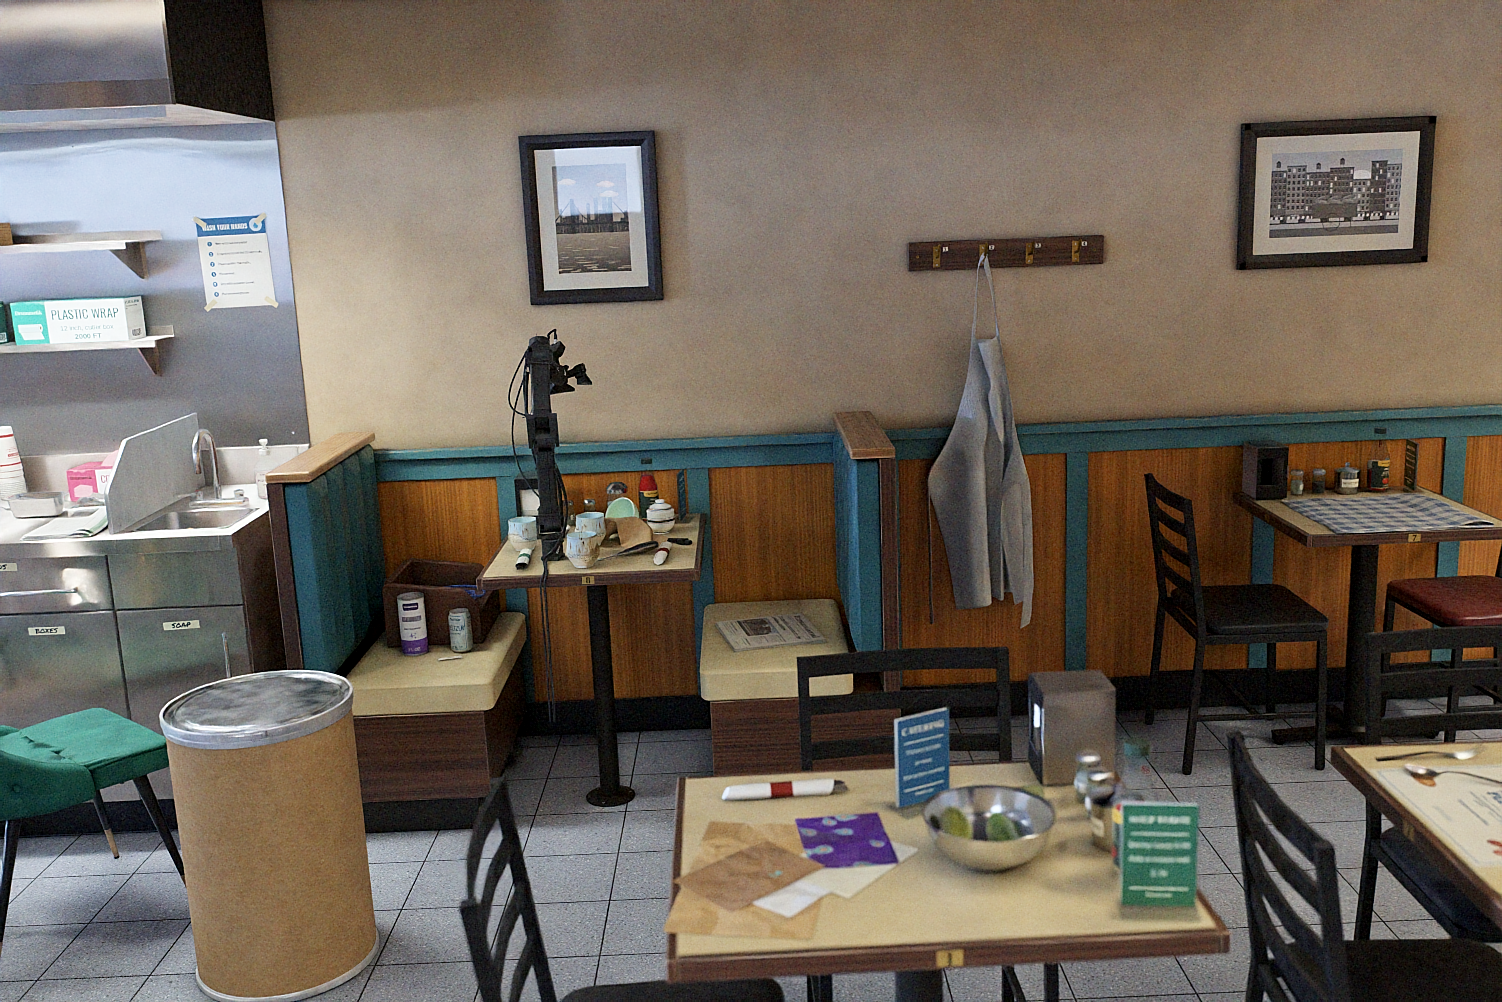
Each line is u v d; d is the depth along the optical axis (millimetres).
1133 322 4431
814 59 4247
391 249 4349
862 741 2768
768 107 4275
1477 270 4412
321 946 3153
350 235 4338
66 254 4334
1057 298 4411
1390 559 4597
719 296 4395
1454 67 4279
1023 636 4636
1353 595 4251
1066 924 1883
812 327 4419
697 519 4431
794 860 2088
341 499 4012
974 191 4337
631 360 4433
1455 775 2302
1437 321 4444
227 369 4417
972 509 4418
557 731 4673
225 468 4466
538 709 4656
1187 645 4650
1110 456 4510
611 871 3695
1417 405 4501
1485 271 4413
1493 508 4566
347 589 4044
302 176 4299
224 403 4440
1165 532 4567
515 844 2219
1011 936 1858
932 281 4394
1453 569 4599
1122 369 4462
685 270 4376
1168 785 4088
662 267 4373
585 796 4177
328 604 3866
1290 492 4473
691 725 4676
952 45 4244
